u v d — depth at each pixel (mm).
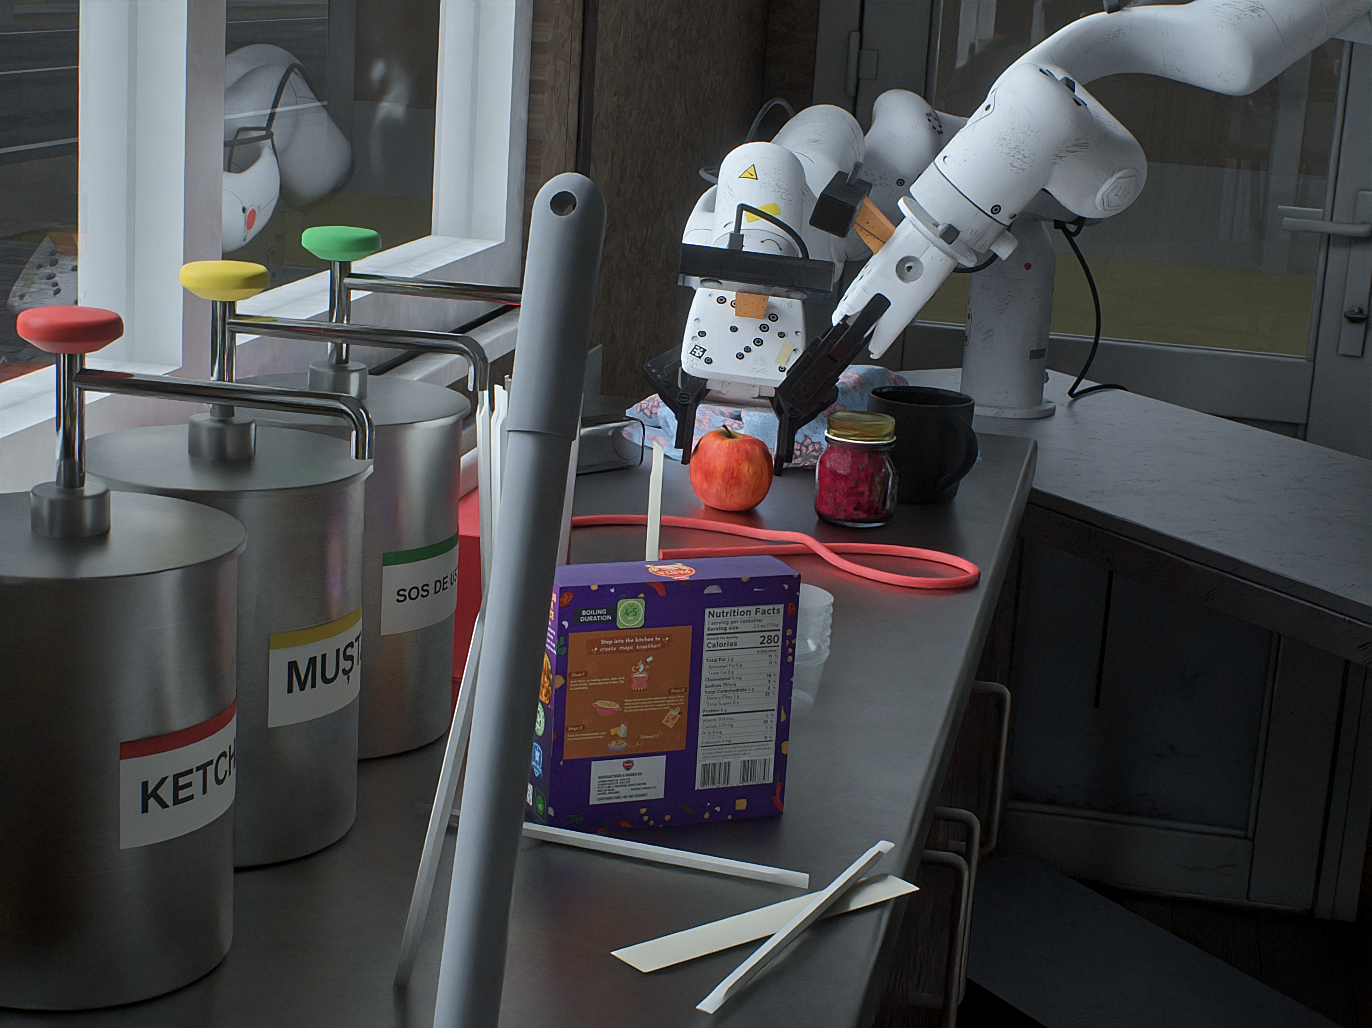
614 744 1144
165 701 916
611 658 1131
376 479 1197
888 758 1289
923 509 1882
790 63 3288
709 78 2907
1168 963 2609
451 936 844
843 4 3254
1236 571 2032
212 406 1088
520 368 860
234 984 963
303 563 1060
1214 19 1766
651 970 1002
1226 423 2650
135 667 903
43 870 910
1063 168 1720
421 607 1232
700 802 1171
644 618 1133
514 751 847
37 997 922
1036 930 2679
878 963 1041
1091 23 1798
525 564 851
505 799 845
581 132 2280
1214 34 1767
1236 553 2047
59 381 927
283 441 1132
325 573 1072
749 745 1174
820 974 1009
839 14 3259
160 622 906
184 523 967
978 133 1710
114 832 915
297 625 1065
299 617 1065
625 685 1138
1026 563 2985
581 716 1133
